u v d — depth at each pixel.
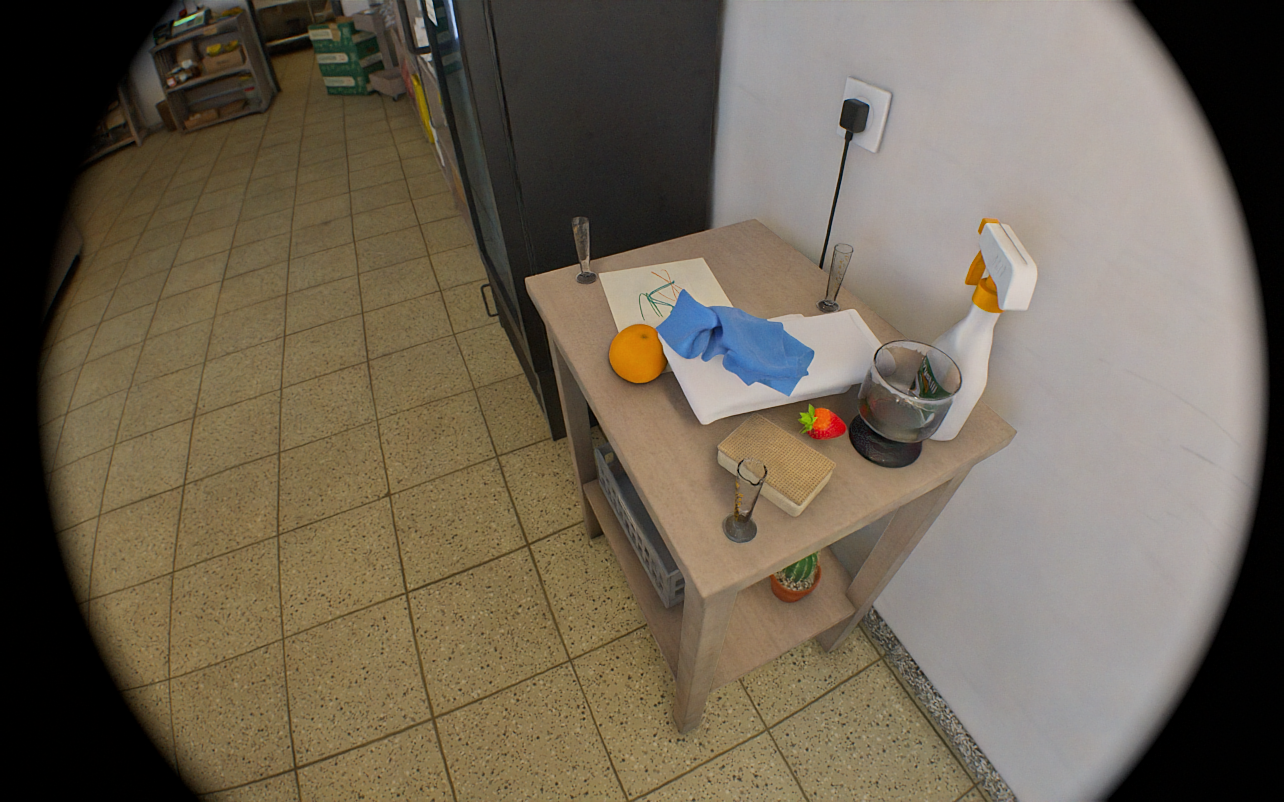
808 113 0.820
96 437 1.526
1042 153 0.517
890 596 1.038
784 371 0.536
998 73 0.527
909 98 0.644
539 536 1.310
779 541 0.494
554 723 1.014
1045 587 0.682
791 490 0.497
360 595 1.197
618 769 0.956
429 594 1.203
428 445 1.514
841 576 0.981
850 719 1.009
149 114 3.833
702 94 0.987
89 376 1.741
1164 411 0.479
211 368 1.758
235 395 1.662
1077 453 0.588
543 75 0.843
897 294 0.781
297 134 3.460
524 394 1.654
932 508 0.680
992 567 0.766
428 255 2.240
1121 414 0.525
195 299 2.067
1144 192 0.436
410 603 1.187
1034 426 0.635
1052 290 0.560
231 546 1.274
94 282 2.227
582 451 1.057
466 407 1.618
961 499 0.788
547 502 1.379
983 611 0.807
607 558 1.268
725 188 1.116
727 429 0.590
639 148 1.006
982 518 0.759
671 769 0.955
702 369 0.555
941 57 0.582
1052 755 0.729
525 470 1.451
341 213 2.550
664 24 0.870
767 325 0.570
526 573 1.242
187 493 1.386
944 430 0.557
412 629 1.144
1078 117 0.469
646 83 0.927
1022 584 0.719
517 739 0.992
